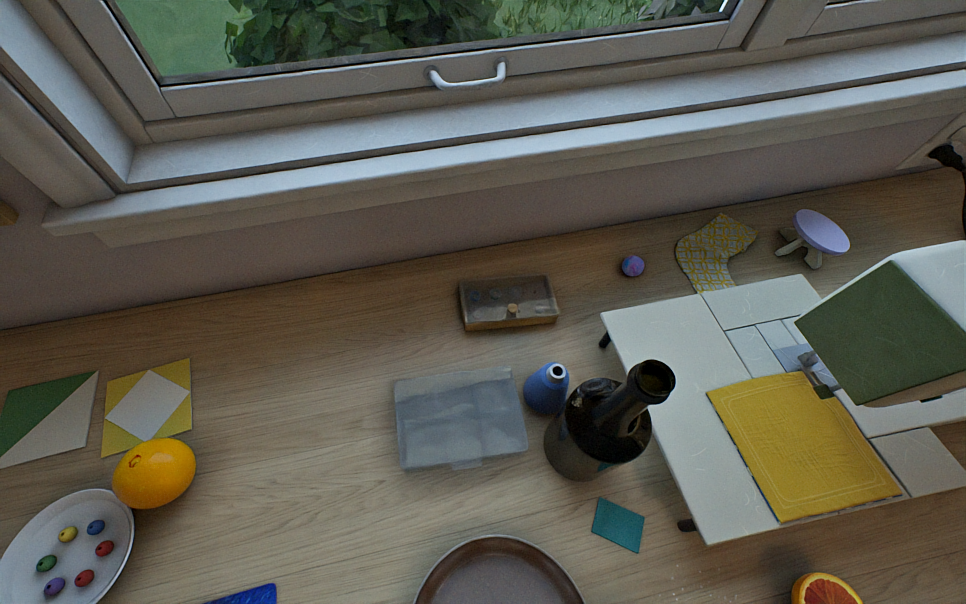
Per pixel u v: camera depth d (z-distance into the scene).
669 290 0.723
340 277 0.734
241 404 0.619
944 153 0.800
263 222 0.593
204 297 0.713
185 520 0.541
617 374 0.645
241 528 0.537
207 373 0.643
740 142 0.665
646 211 0.790
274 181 0.529
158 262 0.632
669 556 0.523
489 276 0.737
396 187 0.592
